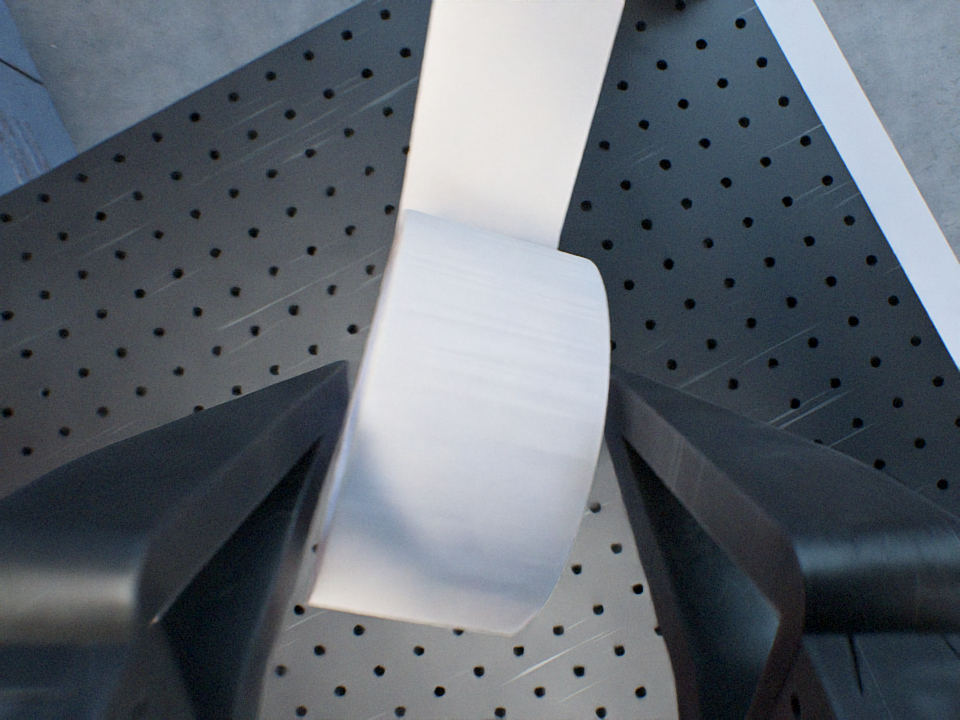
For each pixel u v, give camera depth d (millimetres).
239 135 415
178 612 105
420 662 403
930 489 396
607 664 400
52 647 69
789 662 74
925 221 403
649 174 406
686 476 100
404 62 413
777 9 409
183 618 104
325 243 412
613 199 406
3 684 66
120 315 415
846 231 401
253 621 104
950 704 66
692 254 404
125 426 413
